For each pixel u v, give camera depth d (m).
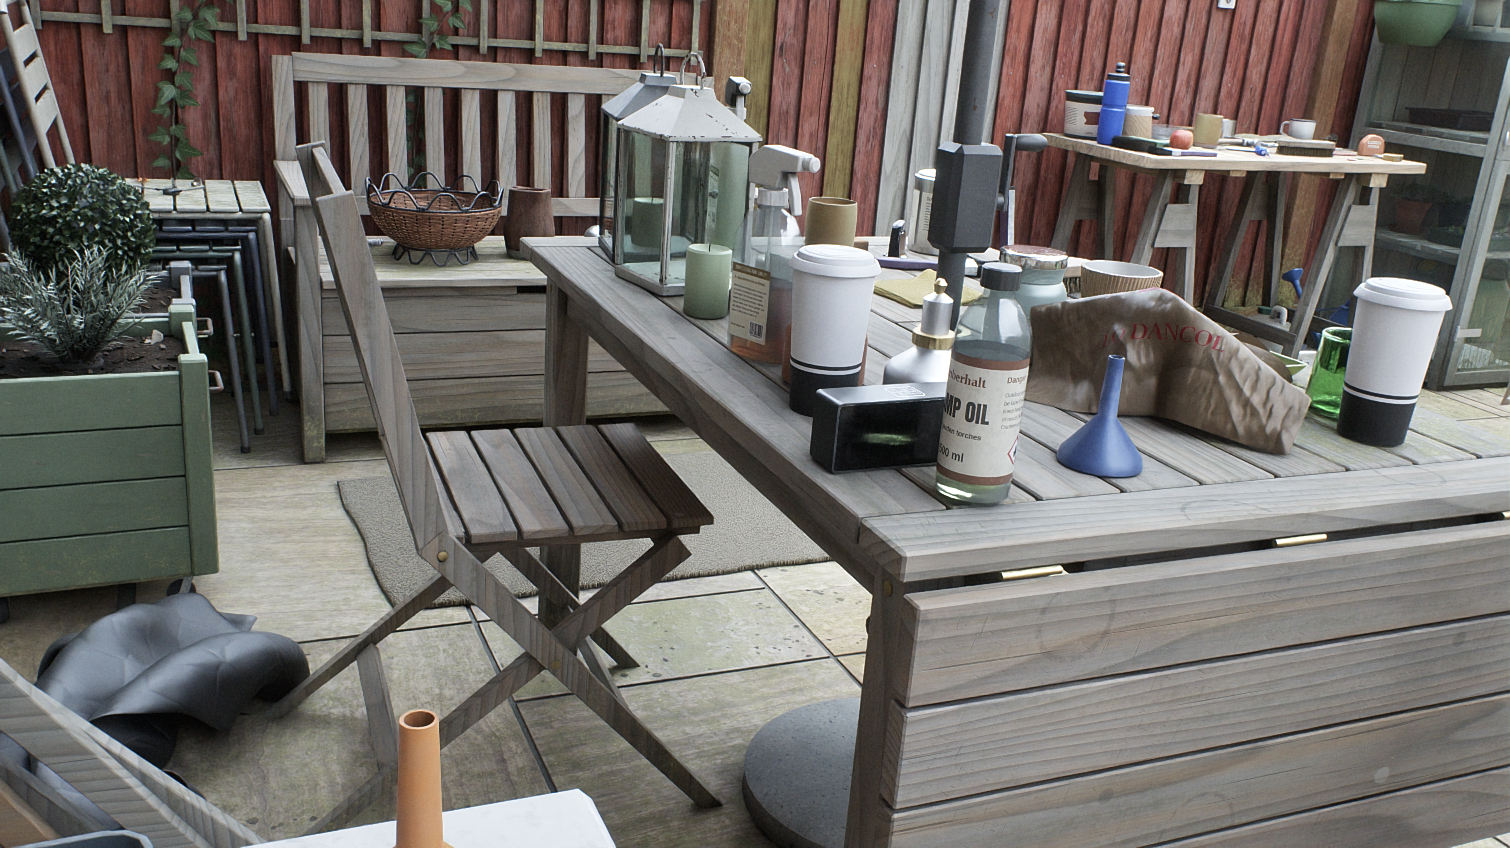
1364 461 1.383
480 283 3.167
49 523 2.261
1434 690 1.343
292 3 3.401
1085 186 4.359
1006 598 1.077
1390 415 1.421
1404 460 1.397
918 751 1.092
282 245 3.435
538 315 3.283
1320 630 1.244
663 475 1.969
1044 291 1.621
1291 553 1.212
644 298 1.834
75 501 2.267
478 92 3.568
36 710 1.164
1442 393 4.600
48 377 2.200
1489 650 1.358
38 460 2.222
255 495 2.953
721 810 1.963
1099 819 1.207
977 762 1.123
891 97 4.141
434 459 1.993
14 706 1.155
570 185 3.717
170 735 1.925
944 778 1.114
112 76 3.292
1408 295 1.379
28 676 2.171
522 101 3.708
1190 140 3.947
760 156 1.514
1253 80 4.682
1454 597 1.308
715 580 2.715
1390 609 1.275
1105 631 1.134
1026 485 1.234
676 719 2.192
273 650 2.038
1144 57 4.474
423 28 3.515
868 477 1.222
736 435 1.370
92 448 2.252
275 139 3.376
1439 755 1.383
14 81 3.213
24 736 1.167
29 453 2.212
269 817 1.867
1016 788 1.158
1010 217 4.385
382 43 3.505
